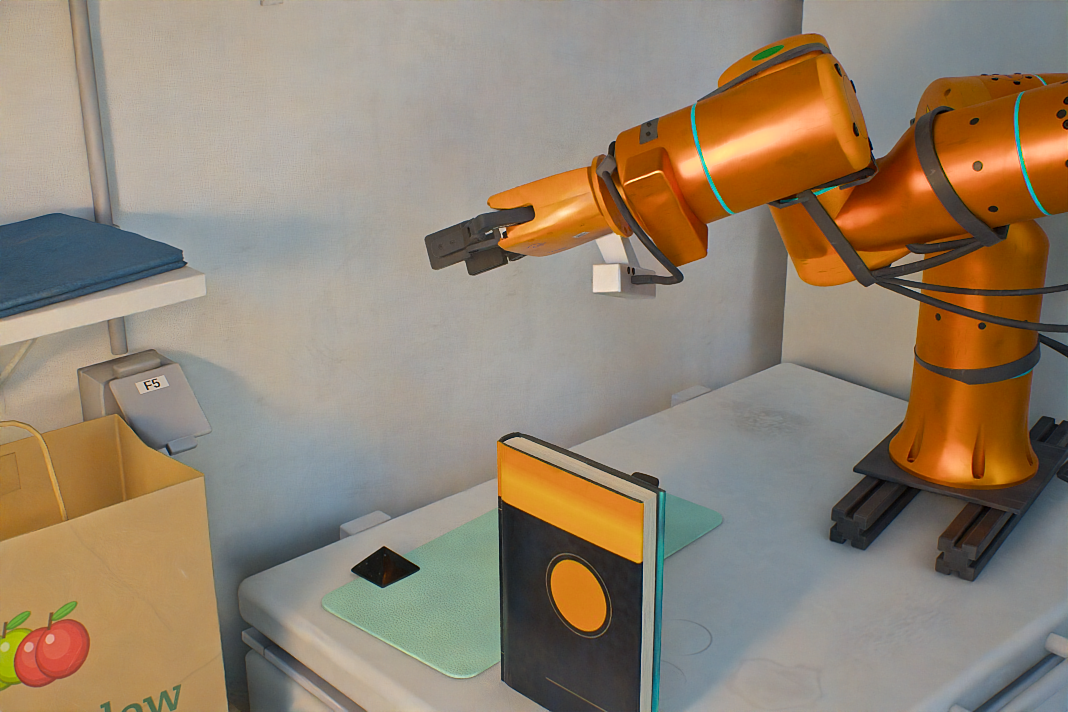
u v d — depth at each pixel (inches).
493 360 67.46
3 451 47.32
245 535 60.09
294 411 60.12
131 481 49.72
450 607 53.27
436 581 55.09
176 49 51.95
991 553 56.45
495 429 68.81
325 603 53.60
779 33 75.66
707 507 61.11
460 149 62.56
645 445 67.16
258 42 54.21
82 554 42.73
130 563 43.95
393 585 54.82
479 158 63.46
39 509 48.82
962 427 58.36
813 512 60.61
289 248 57.72
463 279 64.75
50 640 42.86
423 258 62.77
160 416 51.20
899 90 70.05
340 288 60.05
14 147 48.78
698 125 44.30
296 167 56.91
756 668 49.57
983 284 56.08
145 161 52.30
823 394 72.91
